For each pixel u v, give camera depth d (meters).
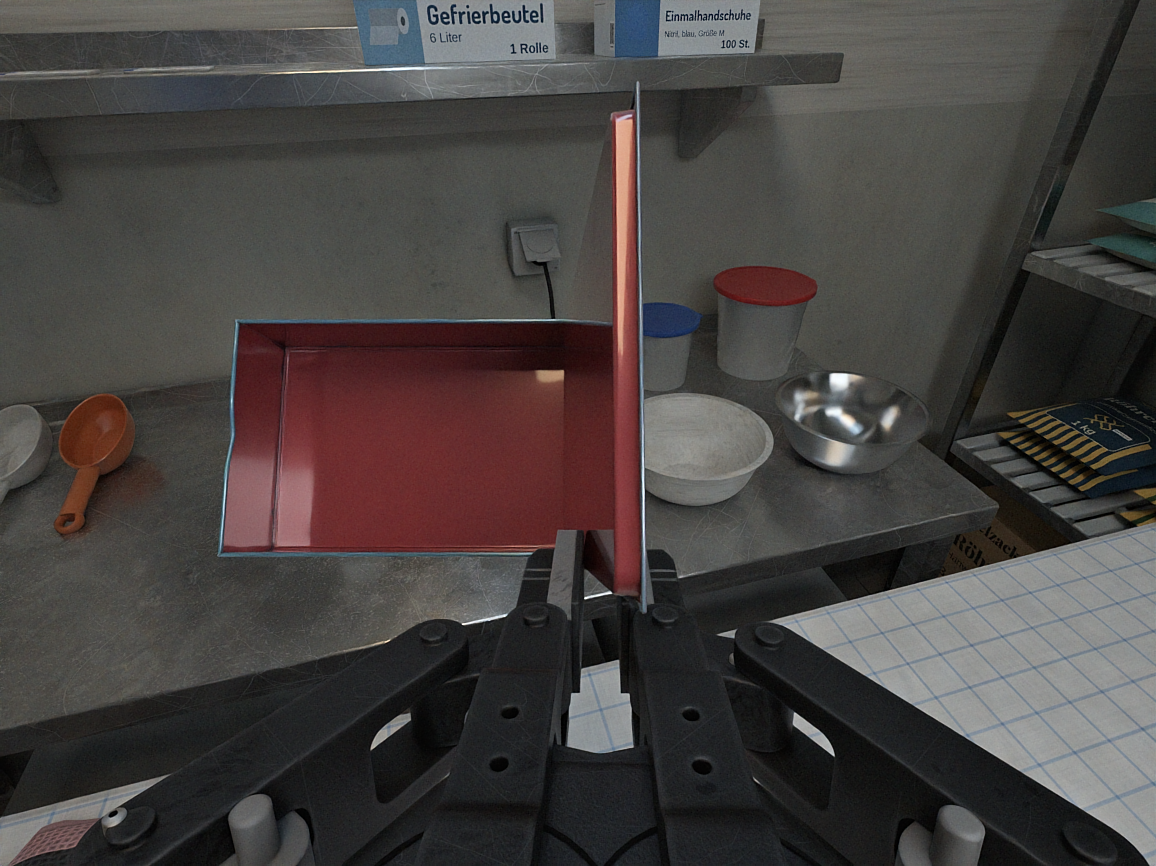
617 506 0.109
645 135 1.028
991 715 0.563
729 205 1.135
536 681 0.092
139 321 0.978
